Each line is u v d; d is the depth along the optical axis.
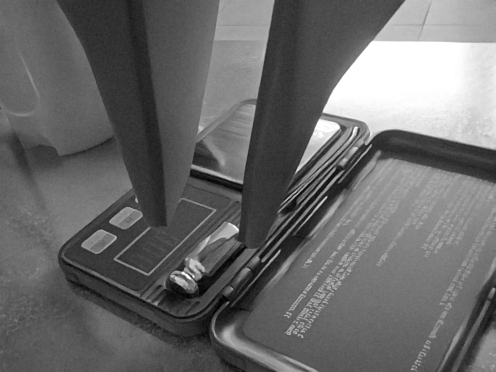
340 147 0.309
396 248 0.256
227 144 0.321
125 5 0.055
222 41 0.463
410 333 0.220
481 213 0.265
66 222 0.309
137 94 0.062
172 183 0.077
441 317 0.224
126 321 0.248
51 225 0.309
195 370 0.224
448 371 0.203
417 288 0.237
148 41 0.058
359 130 0.321
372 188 0.291
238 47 0.449
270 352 0.223
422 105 0.345
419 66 0.383
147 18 0.057
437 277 0.240
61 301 0.264
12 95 0.340
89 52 0.059
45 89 0.333
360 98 0.363
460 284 0.235
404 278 0.242
